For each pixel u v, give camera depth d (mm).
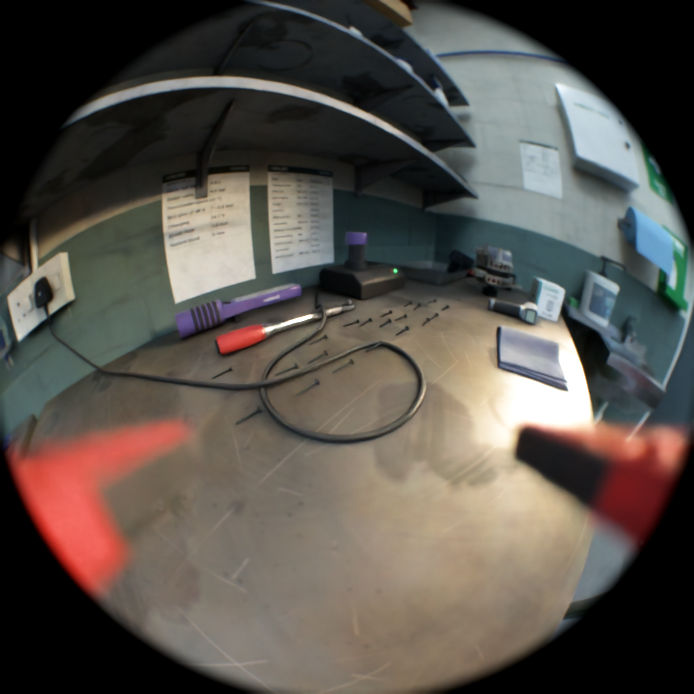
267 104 154
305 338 327
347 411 212
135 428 156
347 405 219
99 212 145
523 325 402
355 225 656
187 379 235
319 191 510
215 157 283
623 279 319
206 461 147
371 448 173
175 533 79
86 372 217
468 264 753
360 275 491
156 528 75
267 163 375
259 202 417
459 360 285
